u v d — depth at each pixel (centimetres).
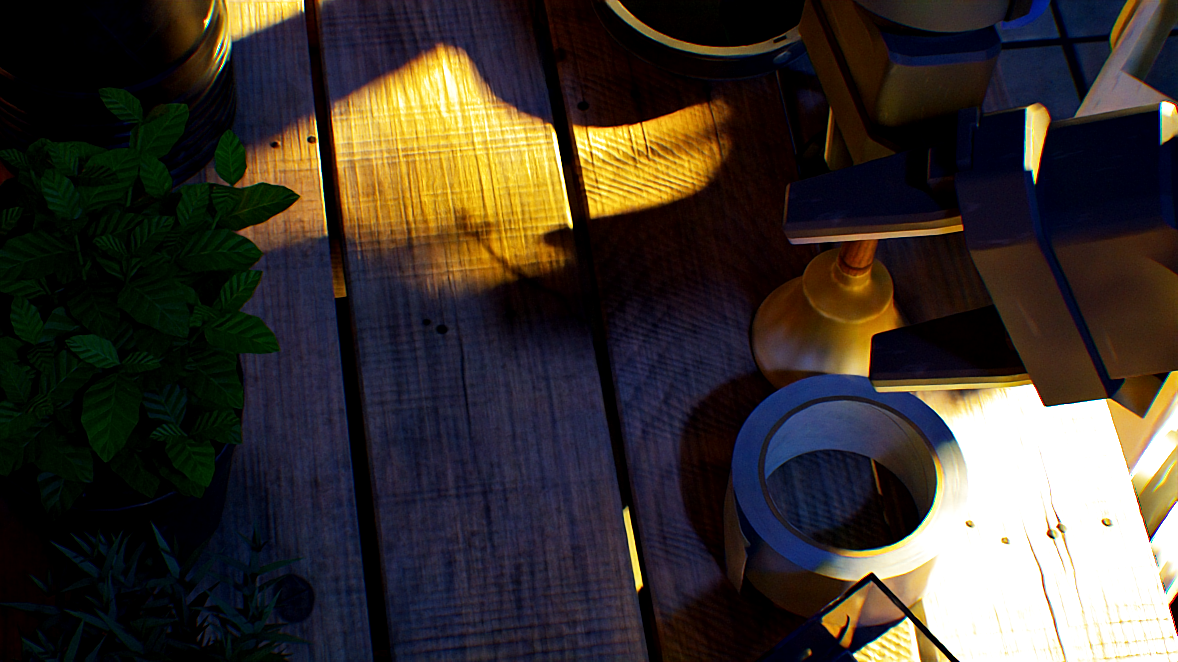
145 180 101.9
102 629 89.5
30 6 112.7
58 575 111.3
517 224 123.8
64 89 116.3
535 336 120.0
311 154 125.6
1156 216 72.9
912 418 113.1
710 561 113.4
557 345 119.8
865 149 100.7
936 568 111.0
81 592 110.9
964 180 74.3
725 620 111.8
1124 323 77.0
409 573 112.3
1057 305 76.3
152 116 102.1
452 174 125.4
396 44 130.0
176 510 105.3
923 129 100.6
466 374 118.6
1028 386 119.8
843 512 115.3
